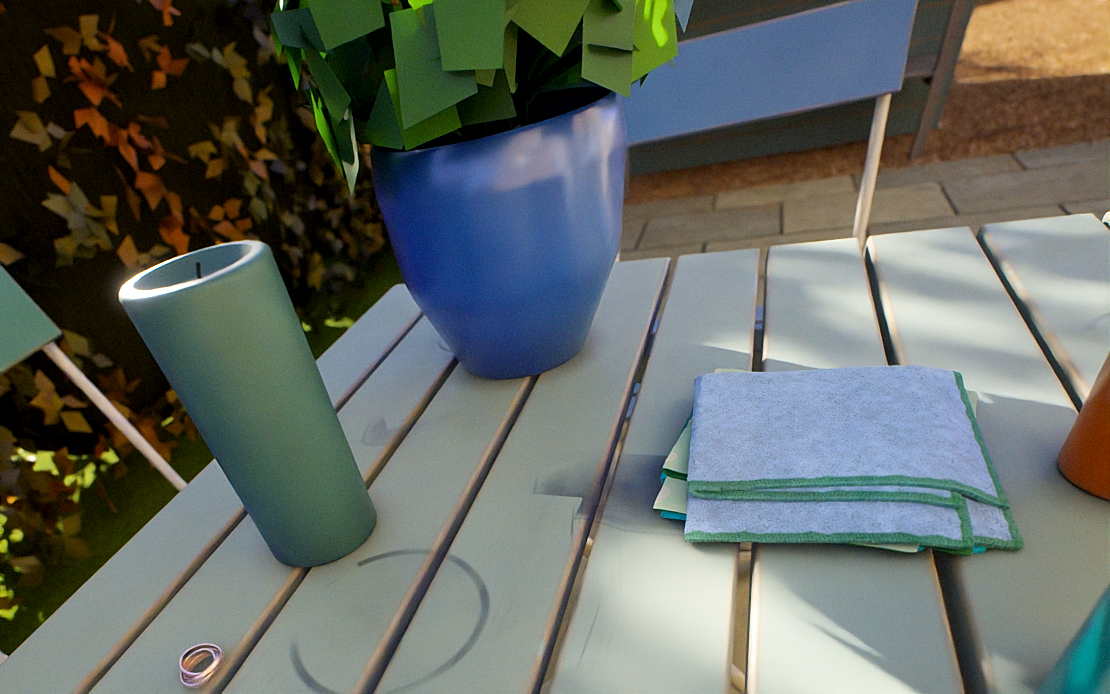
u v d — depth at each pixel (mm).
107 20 1648
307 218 2587
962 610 235
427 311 417
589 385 417
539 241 352
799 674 227
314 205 2448
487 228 345
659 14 297
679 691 232
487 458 382
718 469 291
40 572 1588
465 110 302
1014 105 3032
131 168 1766
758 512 278
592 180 343
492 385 446
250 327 244
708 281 500
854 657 227
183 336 238
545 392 422
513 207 336
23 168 1521
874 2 784
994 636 222
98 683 302
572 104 405
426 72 280
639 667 244
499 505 340
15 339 758
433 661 268
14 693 310
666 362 418
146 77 1762
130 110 1733
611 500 323
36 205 1562
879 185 2616
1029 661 212
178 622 324
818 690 221
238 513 393
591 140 331
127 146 1665
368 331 579
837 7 794
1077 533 247
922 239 474
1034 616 224
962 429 285
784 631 242
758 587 261
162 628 323
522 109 364
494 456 394
